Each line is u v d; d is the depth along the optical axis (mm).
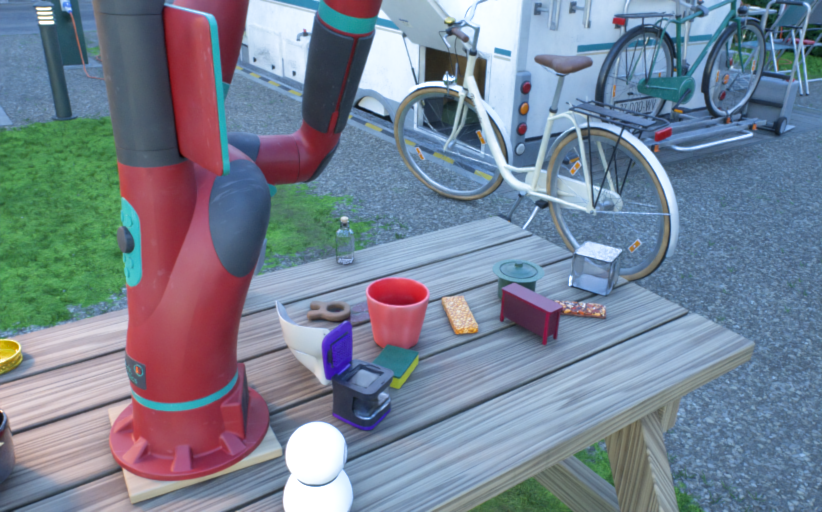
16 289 2863
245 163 872
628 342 1246
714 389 2411
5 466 864
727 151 5105
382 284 1226
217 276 826
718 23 5287
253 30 7253
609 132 2819
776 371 2525
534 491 1941
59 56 5054
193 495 880
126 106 740
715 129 4823
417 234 3523
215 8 938
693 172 4617
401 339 1179
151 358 851
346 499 836
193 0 932
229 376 913
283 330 1031
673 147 4461
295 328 1004
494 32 4346
